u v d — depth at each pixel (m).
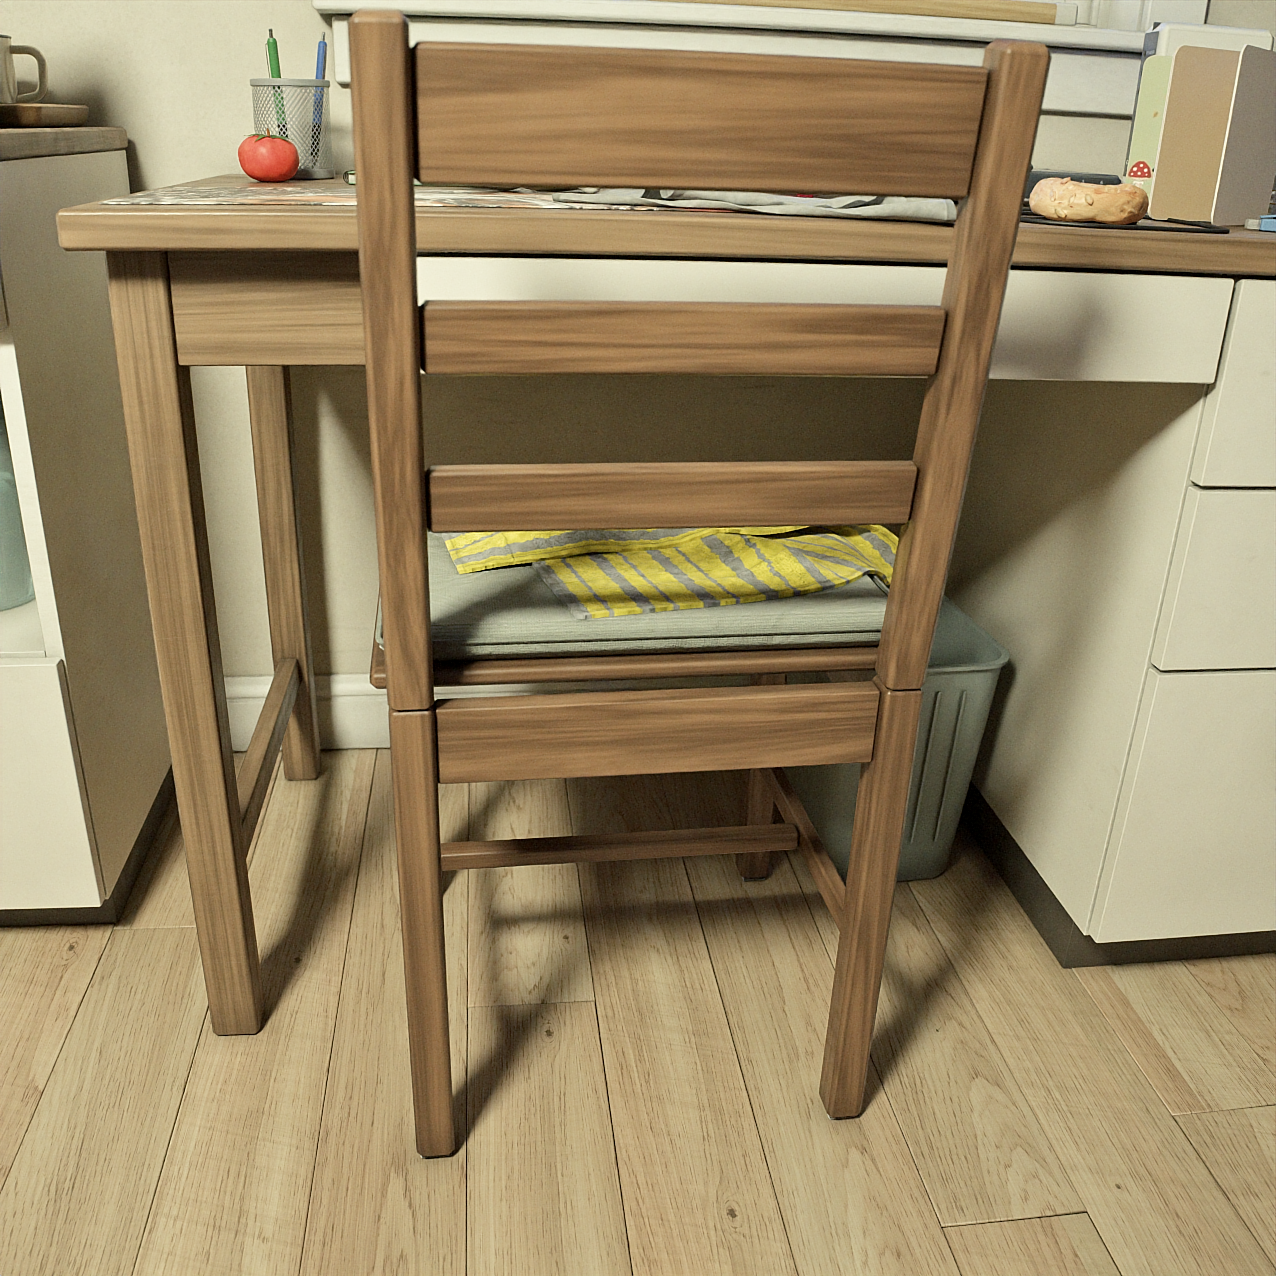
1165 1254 0.925
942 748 1.312
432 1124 0.978
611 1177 0.989
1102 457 1.134
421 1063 0.950
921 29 1.336
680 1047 1.135
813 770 1.369
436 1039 0.943
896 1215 0.959
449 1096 0.972
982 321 0.735
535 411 1.503
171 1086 1.063
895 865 0.941
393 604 0.779
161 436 0.893
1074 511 1.192
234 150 1.341
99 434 1.217
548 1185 0.979
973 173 0.699
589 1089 1.081
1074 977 1.242
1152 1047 1.146
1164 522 1.030
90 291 1.190
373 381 0.701
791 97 0.659
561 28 1.316
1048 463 1.246
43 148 1.045
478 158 0.652
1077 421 1.181
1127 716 1.099
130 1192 0.953
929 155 0.686
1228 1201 0.973
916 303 0.891
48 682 1.095
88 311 1.184
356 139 0.632
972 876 1.411
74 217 0.794
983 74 0.666
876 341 0.743
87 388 1.180
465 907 1.328
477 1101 1.063
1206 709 1.069
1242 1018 1.186
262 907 1.314
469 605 0.894
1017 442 1.319
